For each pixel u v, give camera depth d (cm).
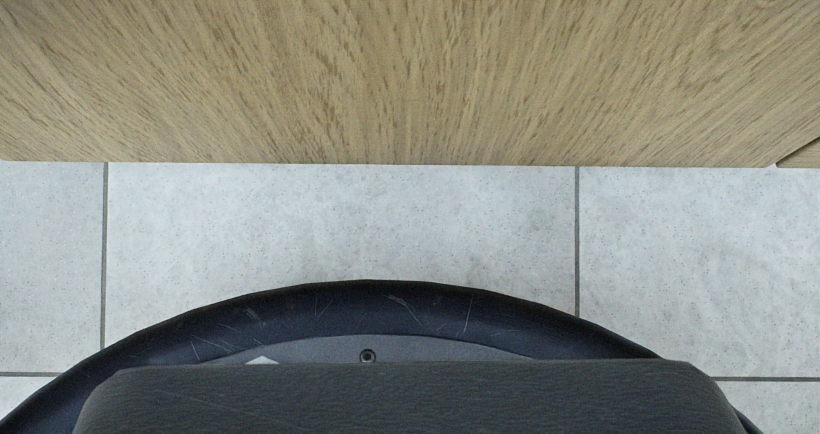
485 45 77.6
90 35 76.1
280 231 127.9
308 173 128.2
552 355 102.3
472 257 128.0
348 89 88.6
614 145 106.8
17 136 104.8
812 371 127.9
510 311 102.9
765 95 89.5
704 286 128.2
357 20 72.8
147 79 86.2
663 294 128.1
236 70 83.8
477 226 128.2
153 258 127.5
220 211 127.9
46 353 126.9
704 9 70.4
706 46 77.6
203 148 109.2
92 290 127.3
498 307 102.9
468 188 128.4
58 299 127.2
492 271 128.0
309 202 128.1
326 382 9.6
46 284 127.2
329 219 128.0
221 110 95.1
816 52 78.7
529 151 109.6
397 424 9.0
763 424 127.5
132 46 78.3
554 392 9.4
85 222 127.6
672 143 105.9
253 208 128.0
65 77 85.8
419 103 92.5
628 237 128.4
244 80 86.3
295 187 128.1
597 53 79.2
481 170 128.5
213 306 103.6
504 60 81.0
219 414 9.1
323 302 102.6
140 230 127.7
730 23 72.9
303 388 9.5
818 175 129.0
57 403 101.8
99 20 73.1
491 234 128.2
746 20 72.3
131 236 127.6
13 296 127.1
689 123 98.5
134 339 102.9
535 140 105.1
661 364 9.8
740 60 80.6
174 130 102.1
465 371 9.7
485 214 128.3
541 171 128.6
